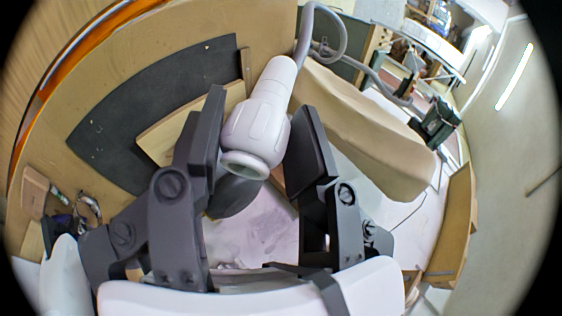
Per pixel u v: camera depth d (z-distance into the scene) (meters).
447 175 0.668
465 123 1.148
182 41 0.141
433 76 1.416
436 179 0.657
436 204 0.562
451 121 0.483
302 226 0.063
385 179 0.422
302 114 0.068
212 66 0.200
